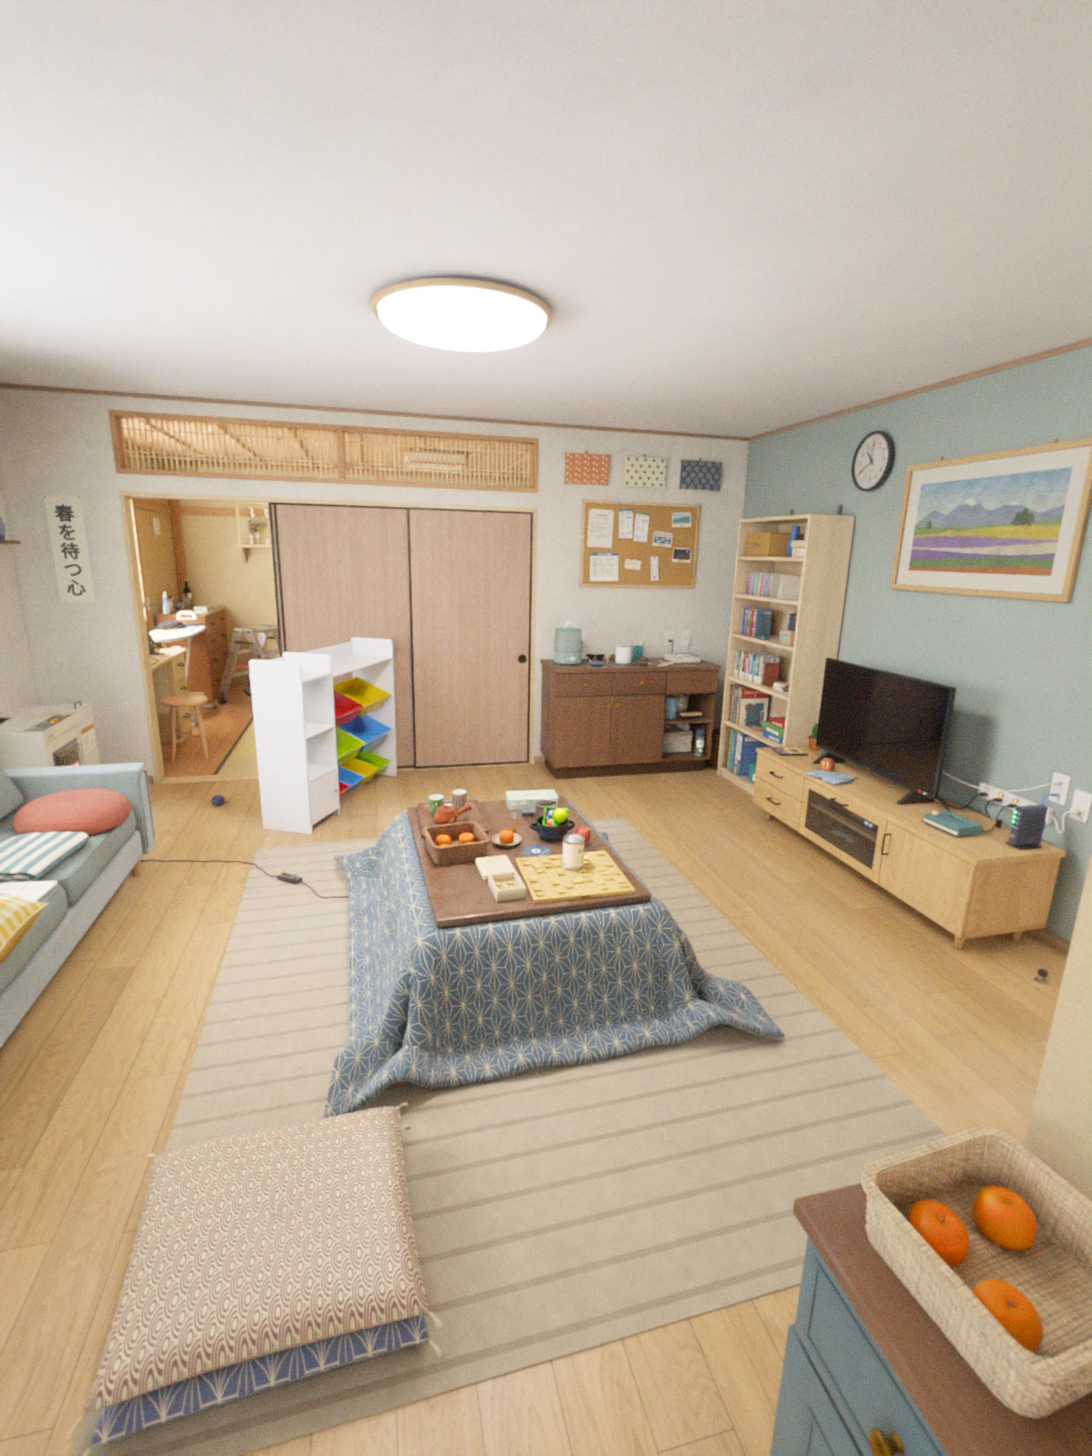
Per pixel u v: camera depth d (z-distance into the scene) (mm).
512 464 6819
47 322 2780
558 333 2761
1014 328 2571
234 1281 1362
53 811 2802
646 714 4894
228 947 2752
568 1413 1290
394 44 1203
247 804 4287
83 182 1690
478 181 1641
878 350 2880
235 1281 1362
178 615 6601
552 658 5086
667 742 5174
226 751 5378
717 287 2250
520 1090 2057
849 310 2428
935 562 3424
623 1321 1444
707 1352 1395
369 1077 2014
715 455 5013
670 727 5255
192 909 3038
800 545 4112
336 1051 2198
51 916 2346
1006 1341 641
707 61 1225
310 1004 2421
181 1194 1541
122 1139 1859
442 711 4996
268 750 3798
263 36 1191
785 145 1468
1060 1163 908
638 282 2225
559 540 4884
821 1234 817
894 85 1275
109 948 2731
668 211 1762
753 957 2772
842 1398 792
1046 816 2888
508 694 5088
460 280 2190
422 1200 1702
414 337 2557
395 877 2752
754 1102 2033
